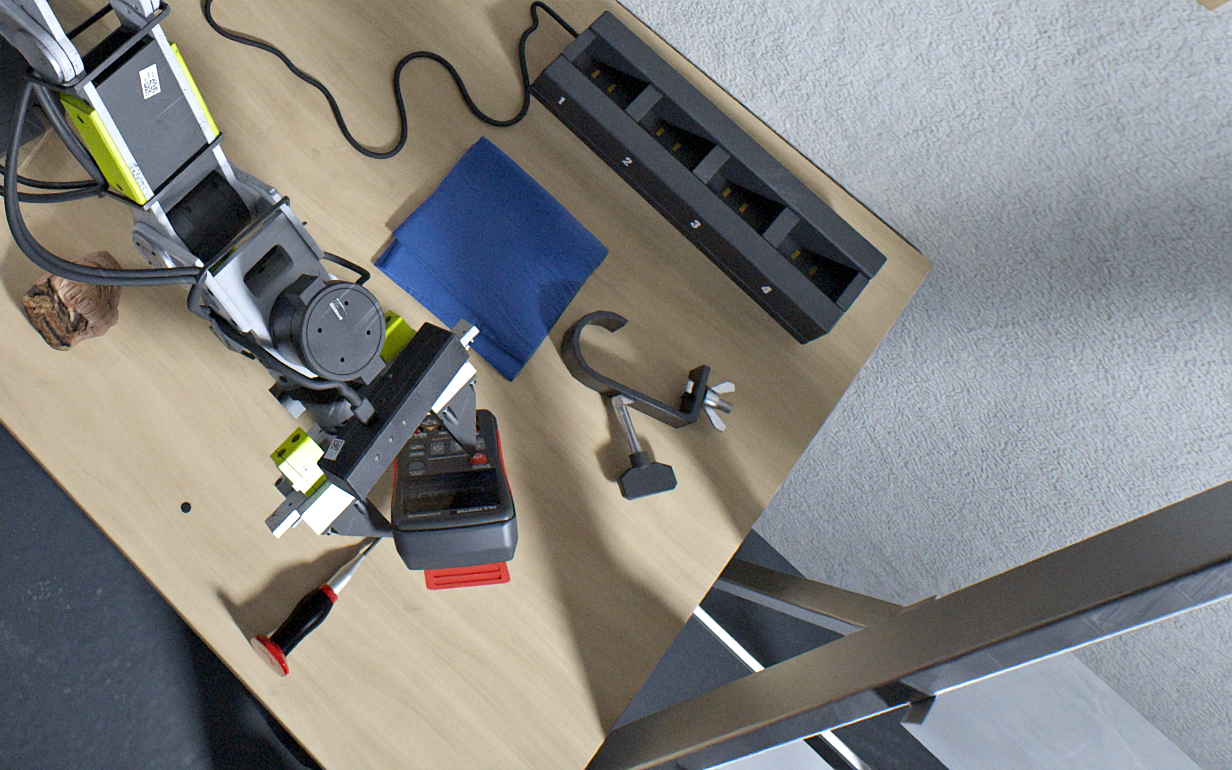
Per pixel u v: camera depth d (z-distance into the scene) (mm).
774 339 1160
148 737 1659
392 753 977
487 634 1022
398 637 1013
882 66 1113
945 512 1483
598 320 1131
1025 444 1302
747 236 1148
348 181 1179
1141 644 1377
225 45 1226
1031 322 1183
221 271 836
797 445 1119
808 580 1037
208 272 830
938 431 1393
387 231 1162
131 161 818
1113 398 1170
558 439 1097
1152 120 955
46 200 890
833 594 982
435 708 994
